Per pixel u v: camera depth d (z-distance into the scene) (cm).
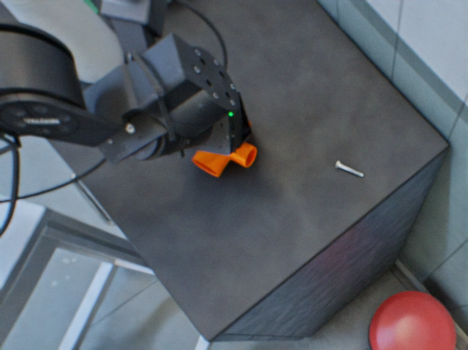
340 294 110.7
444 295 126.5
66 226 64.6
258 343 146.1
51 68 31.8
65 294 150.0
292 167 59.2
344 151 59.9
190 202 57.7
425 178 66.8
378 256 103.4
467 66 47.1
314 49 64.0
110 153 40.1
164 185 58.3
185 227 56.8
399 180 58.8
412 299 112.9
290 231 56.8
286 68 63.1
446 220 83.0
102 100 37.1
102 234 71.3
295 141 60.2
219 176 58.7
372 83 62.7
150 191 58.1
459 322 134.6
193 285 54.9
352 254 75.2
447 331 110.9
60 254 153.5
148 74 33.7
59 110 31.9
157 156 40.8
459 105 53.1
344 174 59.0
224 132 47.7
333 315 145.2
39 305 149.1
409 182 60.8
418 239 108.6
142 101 35.1
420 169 59.5
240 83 62.4
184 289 54.8
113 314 148.4
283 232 56.8
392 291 151.0
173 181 58.5
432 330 109.8
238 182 58.5
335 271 76.8
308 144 60.1
